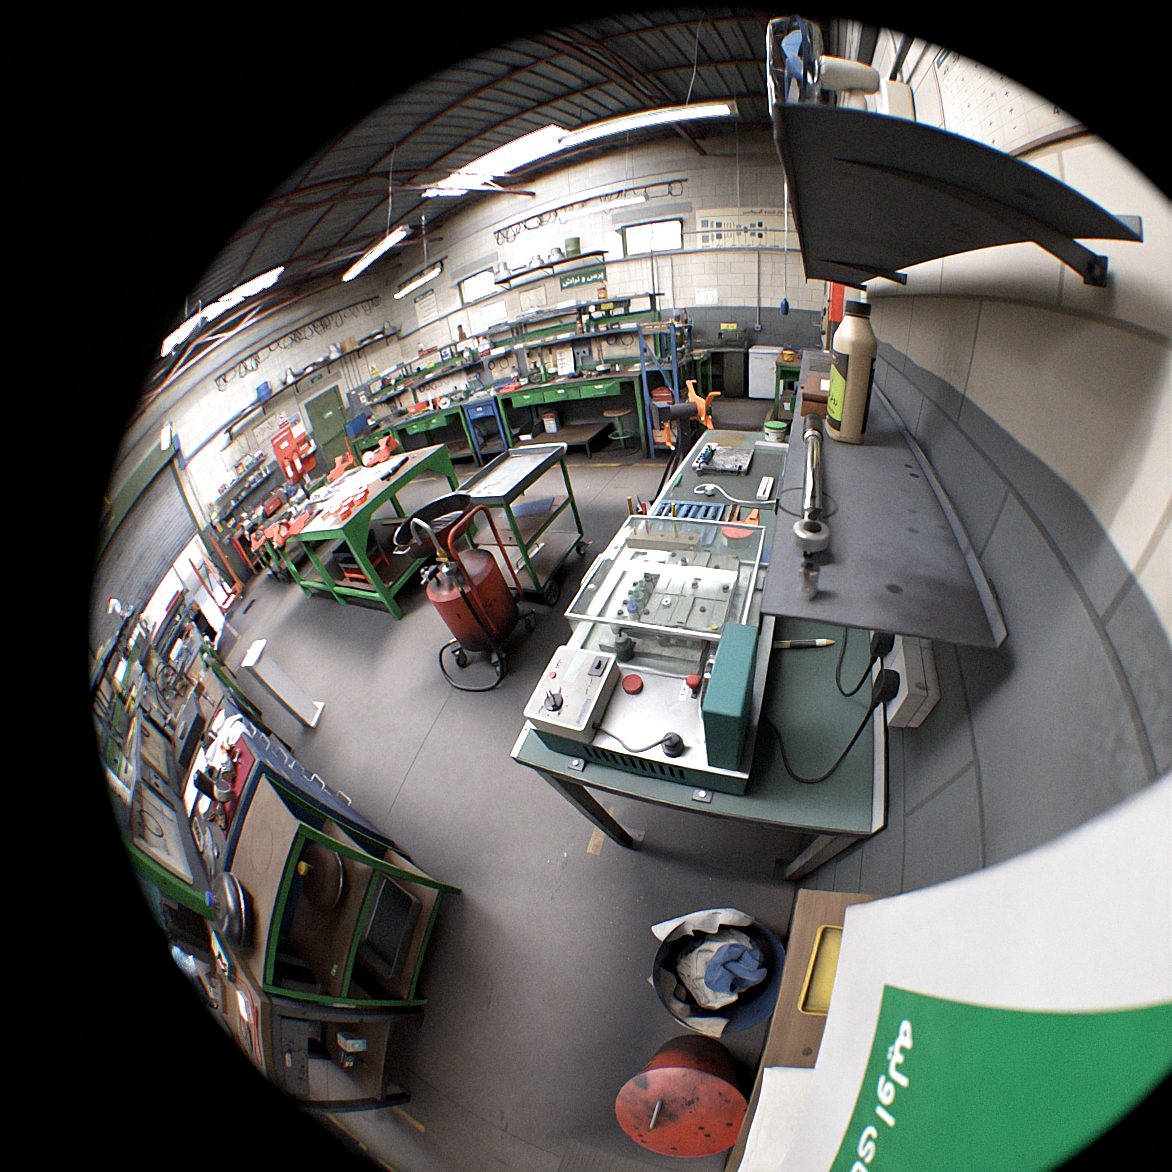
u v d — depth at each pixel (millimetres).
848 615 297
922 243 259
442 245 3319
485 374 3568
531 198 2902
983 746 318
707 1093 472
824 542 322
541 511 2097
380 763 1499
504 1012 833
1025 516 278
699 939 997
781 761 672
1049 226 76
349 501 1731
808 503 354
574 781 675
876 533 374
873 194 149
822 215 238
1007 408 289
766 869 1281
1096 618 180
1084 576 195
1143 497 124
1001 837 245
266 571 3197
